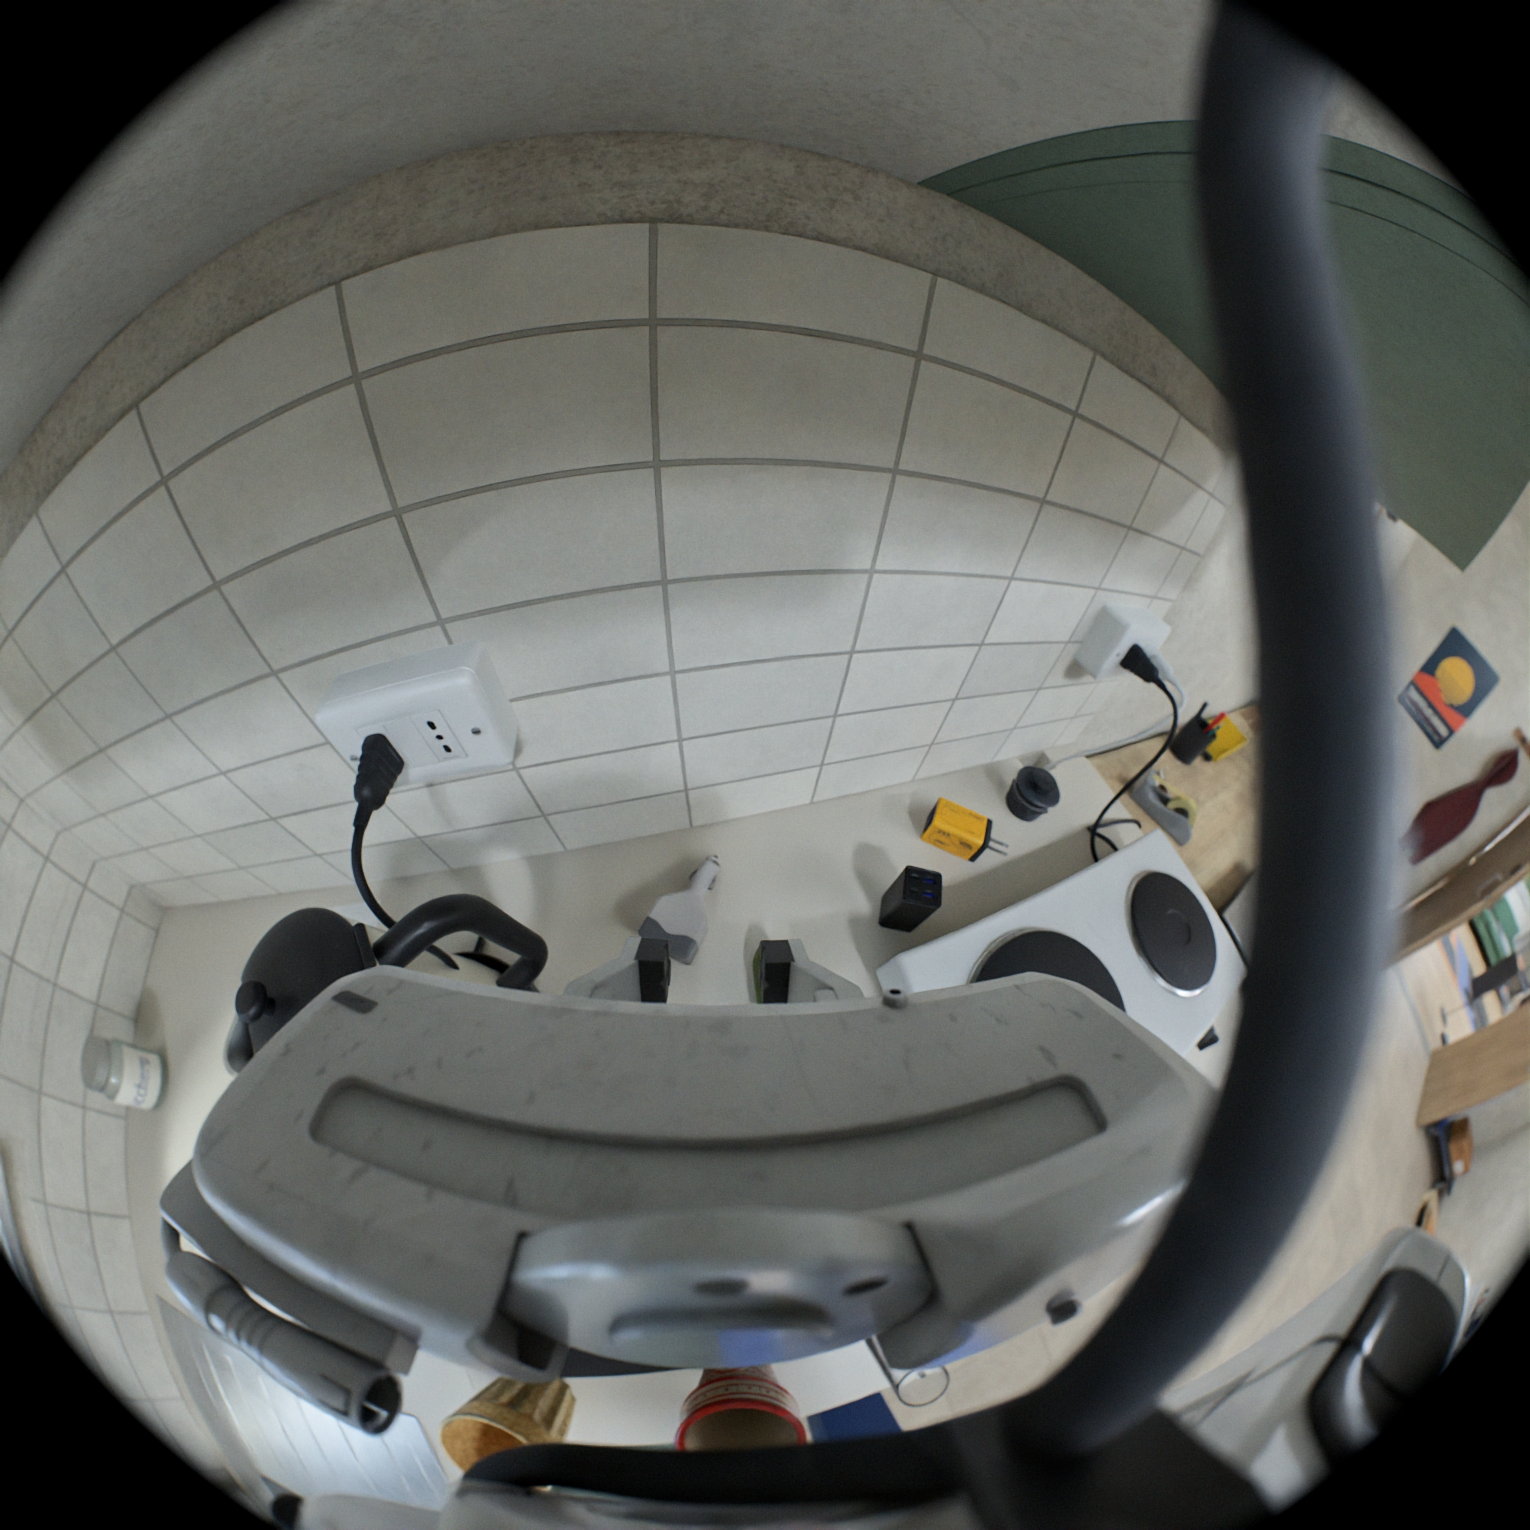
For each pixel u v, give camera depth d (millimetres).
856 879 451
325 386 91
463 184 53
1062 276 127
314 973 138
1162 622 382
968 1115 57
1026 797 493
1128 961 317
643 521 213
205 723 166
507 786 340
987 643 376
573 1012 78
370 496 142
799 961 123
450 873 405
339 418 106
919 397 188
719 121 55
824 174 86
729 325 142
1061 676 462
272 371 70
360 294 69
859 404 187
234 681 163
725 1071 67
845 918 421
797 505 231
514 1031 68
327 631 180
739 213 100
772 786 460
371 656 207
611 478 188
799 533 246
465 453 150
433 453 143
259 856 281
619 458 181
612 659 280
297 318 60
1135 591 370
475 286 92
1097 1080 56
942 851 480
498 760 260
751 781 441
